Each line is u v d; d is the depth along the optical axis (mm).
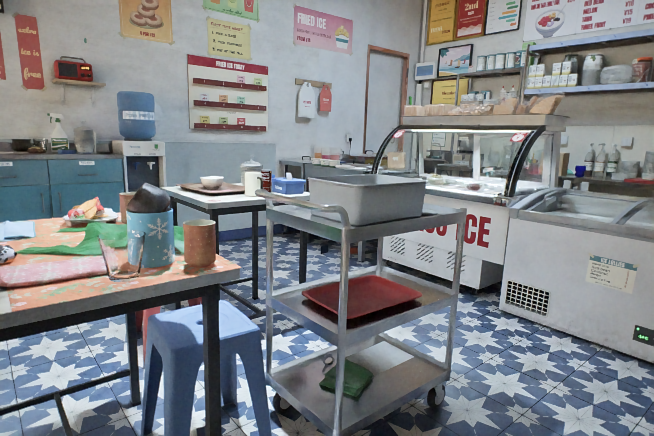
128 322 1533
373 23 4856
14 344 2027
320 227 1208
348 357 1719
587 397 1760
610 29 3839
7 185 2600
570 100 4151
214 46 3710
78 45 3068
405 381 1564
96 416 1541
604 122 3949
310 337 2199
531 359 2053
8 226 1209
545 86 4039
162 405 1615
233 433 1478
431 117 3339
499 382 1847
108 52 3197
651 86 3397
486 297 2848
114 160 2963
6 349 1979
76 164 2818
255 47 3964
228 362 1590
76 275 831
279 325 2325
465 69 4963
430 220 1367
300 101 4314
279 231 4498
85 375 1793
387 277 1773
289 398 1435
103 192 2953
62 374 1795
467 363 1996
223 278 923
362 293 1575
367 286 1651
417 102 5510
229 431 1487
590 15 3941
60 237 1147
